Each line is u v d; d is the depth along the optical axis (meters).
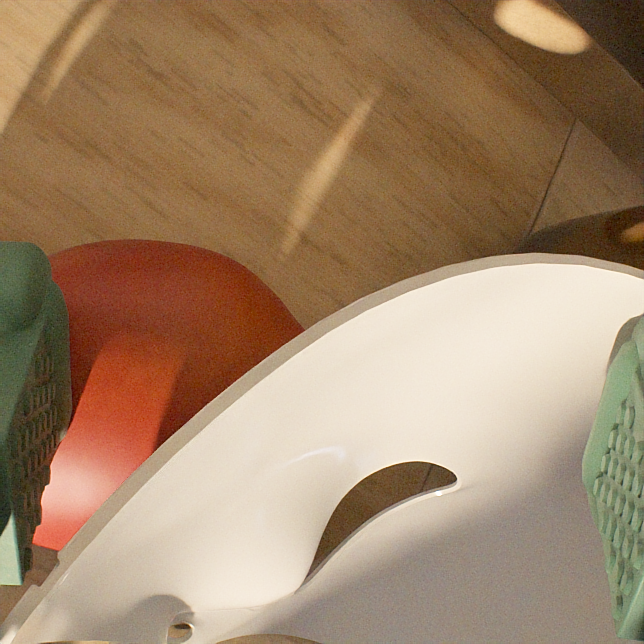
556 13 0.229
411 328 0.121
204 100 0.201
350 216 0.223
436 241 0.238
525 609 0.212
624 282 0.113
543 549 0.200
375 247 0.227
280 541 0.146
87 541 0.073
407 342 0.126
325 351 0.110
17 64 0.177
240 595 0.150
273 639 0.207
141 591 0.130
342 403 0.139
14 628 0.069
